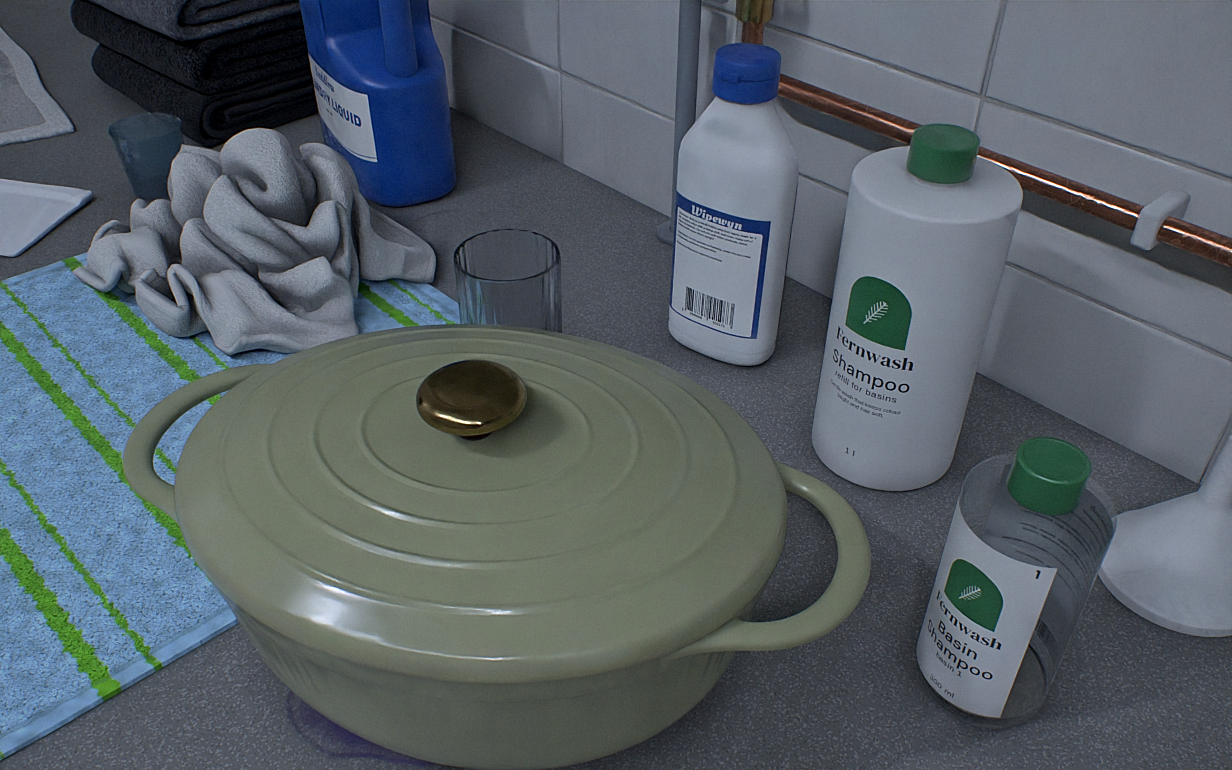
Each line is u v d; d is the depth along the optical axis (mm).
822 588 583
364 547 419
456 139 1033
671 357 752
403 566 413
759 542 441
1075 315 678
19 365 730
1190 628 557
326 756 498
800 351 760
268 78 1022
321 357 526
